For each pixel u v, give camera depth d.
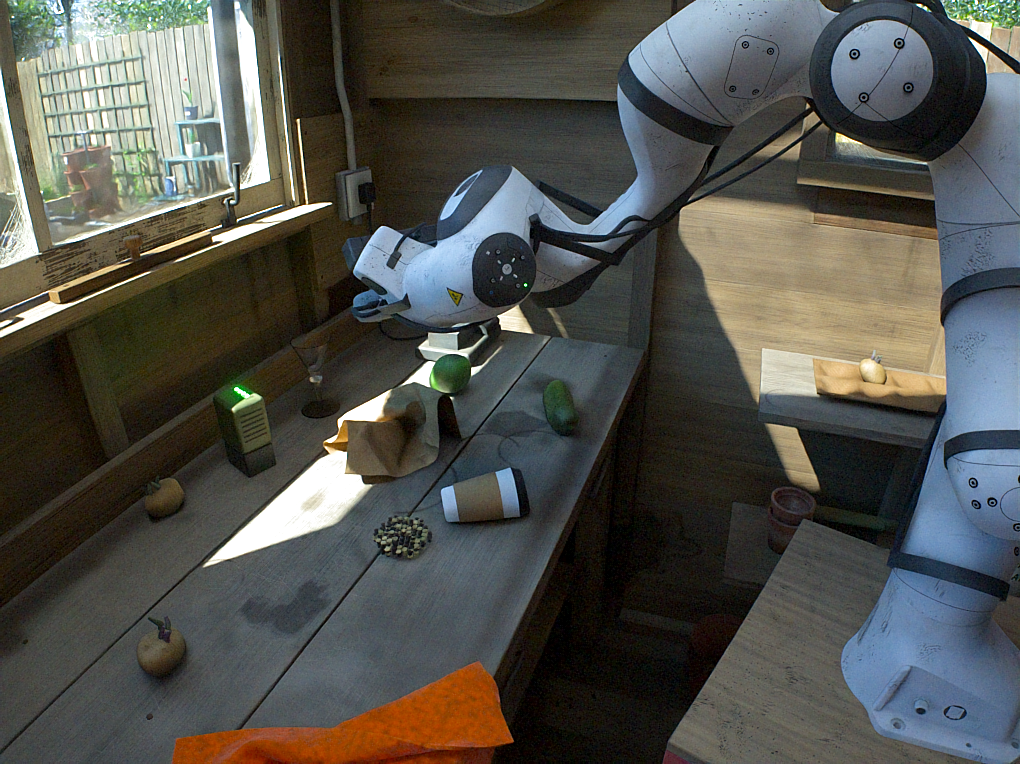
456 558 0.772
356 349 1.317
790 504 1.273
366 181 1.282
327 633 0.663
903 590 0.592
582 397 1.136
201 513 0.836
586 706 1.503
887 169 1.039
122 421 0.858
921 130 0.398
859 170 1.055
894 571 0.616
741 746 0.602
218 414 0.896
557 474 0.929
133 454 0.837
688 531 1.558
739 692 0.662
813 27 0.455
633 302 1.308
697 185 0.601
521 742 1.415
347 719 0.569
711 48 0.478
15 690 0.558
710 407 1.398
